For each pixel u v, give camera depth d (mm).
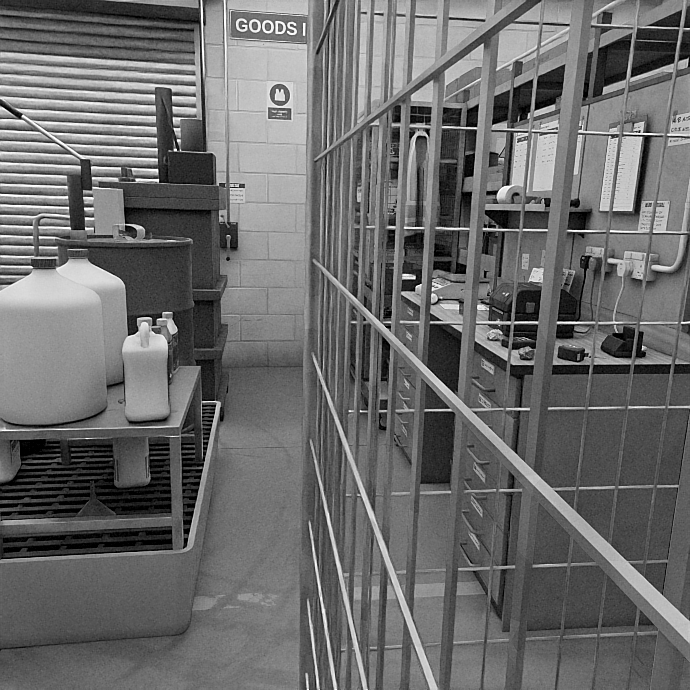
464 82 4364
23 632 1910
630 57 649
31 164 4619
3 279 4764
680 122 1965
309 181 631
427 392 3003
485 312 2763
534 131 656
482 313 2735
